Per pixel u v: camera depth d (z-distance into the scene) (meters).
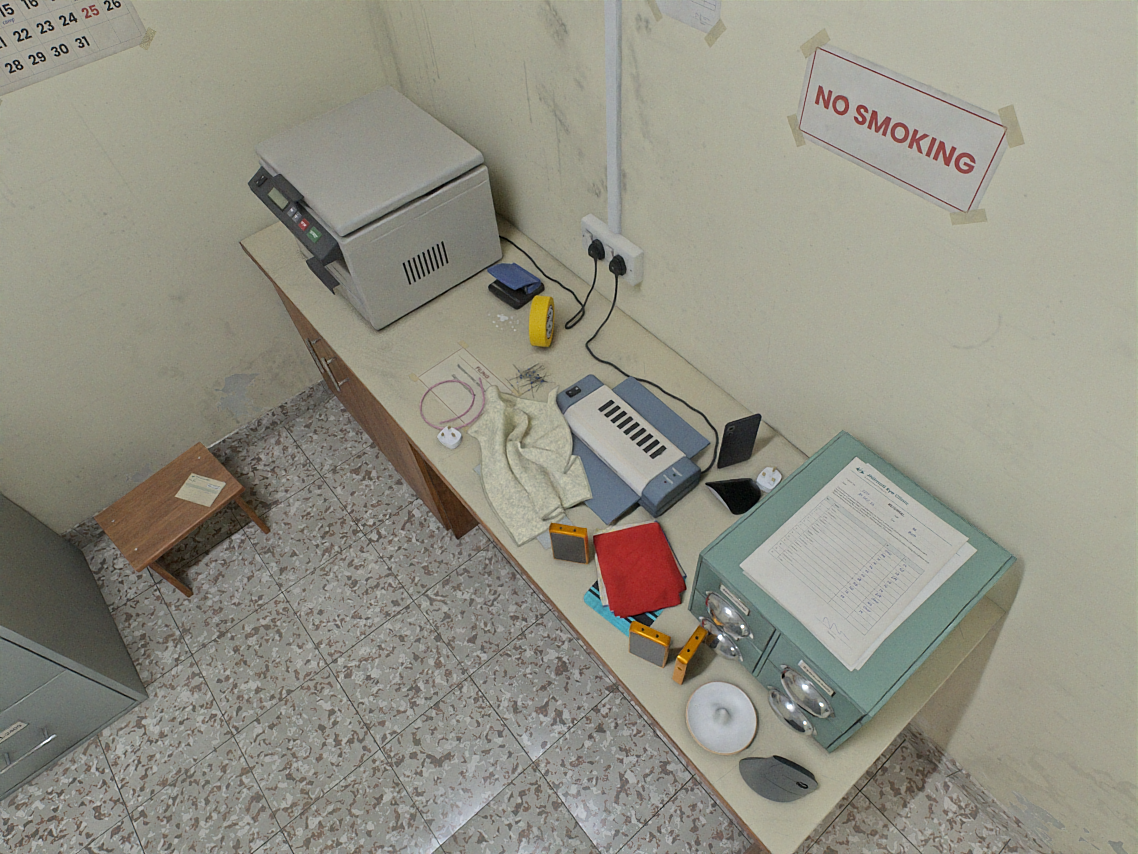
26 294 1.773
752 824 1.124
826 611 1.057
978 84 0.828
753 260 1.304
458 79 1.788
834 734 1.105
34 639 1.655
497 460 1.499
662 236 1.484
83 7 1.501
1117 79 0.721
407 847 1.797
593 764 1.884
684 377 1.653
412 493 2.400
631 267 1.587
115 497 2.321
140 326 2.017
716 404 1.603
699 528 1.427
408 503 2.378
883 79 0.914
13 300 1.763
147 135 1.730
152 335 2.058
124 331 1.996
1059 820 1.545
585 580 1.377
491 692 2.007
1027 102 0.798
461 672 2.044
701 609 1.260
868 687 0.995
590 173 1.562
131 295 1.946
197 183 1.877
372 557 2.271
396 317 1.793
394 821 1.833
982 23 0.789
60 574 2.046
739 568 1.108
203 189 1.896
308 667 2.077
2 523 1.912
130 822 1.866
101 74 1.595
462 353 1.734
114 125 1.672
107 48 1.572
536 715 1.964
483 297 1.843
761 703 1.228
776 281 1.288
